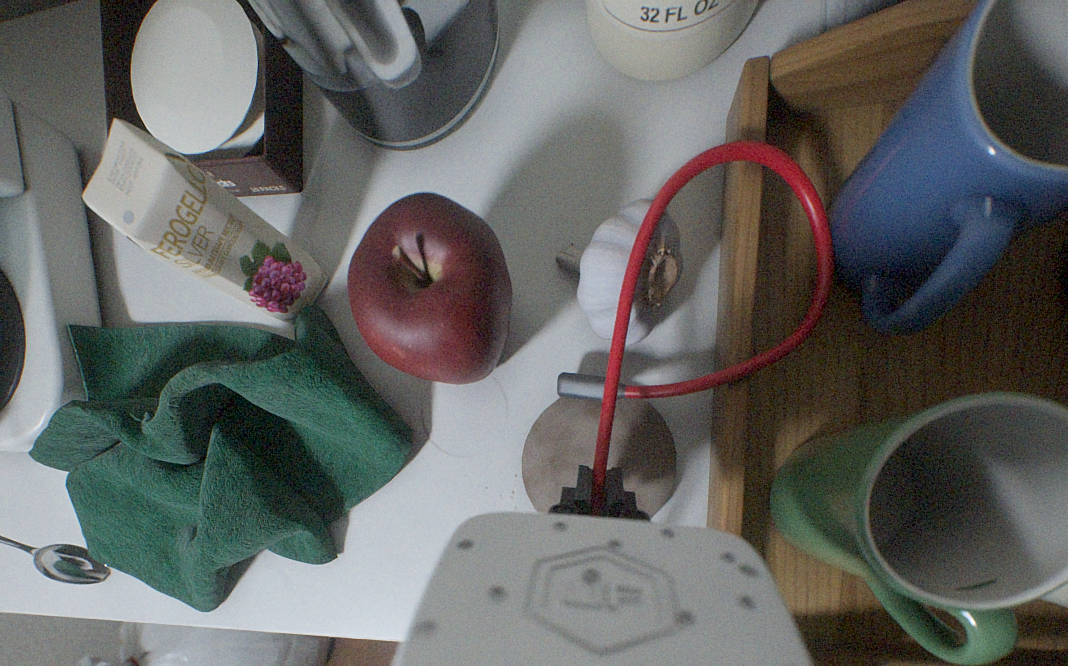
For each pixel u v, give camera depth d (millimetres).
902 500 210
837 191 202
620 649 91
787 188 210
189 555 263
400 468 277
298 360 215
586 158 234
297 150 259
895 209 161
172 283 293
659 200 180
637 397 221
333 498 283
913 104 145
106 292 304
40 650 883
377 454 260
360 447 260
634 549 122
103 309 306
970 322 203
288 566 302
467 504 271
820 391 218
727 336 208
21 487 341
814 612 231
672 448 236
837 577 226
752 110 190
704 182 225
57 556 311
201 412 248
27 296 274
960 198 141
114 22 253
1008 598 138
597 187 235
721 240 223
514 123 239
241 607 313
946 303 148
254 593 310
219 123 246
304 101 261
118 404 245
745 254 197
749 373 198
